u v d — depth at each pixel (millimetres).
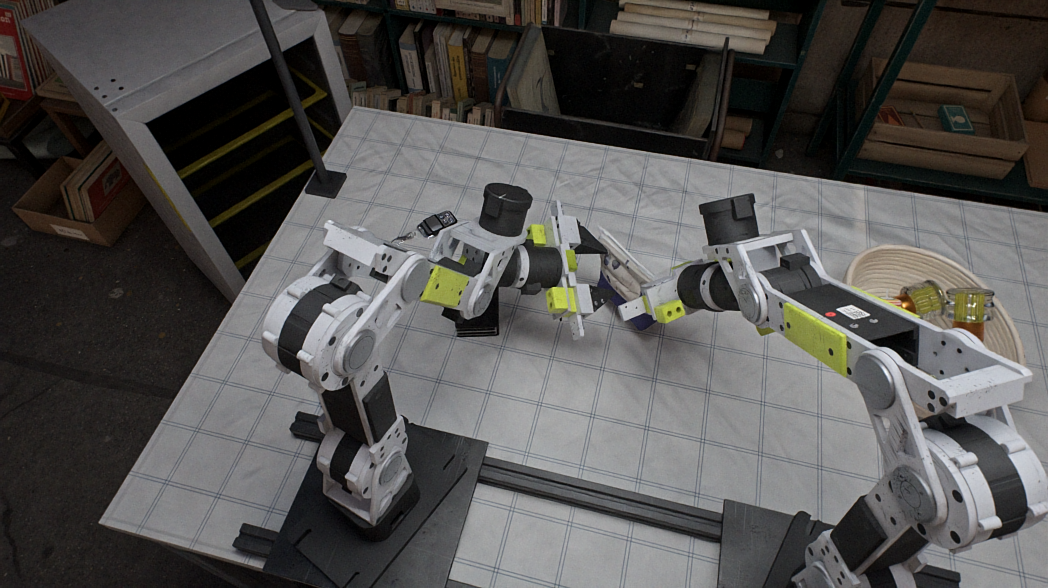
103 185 2058
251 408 993
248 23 1431
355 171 1276
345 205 1226
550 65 1717
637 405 980
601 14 2082
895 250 1036
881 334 535
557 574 849
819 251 1137
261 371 1029
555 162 1277
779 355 1023
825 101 2305
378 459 707
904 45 1563
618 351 1034
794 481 910
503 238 818
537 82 1592
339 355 552
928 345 533
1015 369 457
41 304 2066
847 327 555
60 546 1644
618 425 963
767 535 835
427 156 1295
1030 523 468
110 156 2047
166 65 1352
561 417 972
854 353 535
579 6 1945
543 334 1055
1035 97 1930
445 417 977
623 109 1769
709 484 910
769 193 1217
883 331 539
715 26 1960
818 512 886
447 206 1218
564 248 896
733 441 945
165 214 1783
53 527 1671
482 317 1043
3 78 2215
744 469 921
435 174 1266
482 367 1023
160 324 2013
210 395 1007
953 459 463
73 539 1653
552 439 953
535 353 1035
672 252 1144
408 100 2195
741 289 681
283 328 549
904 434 491
